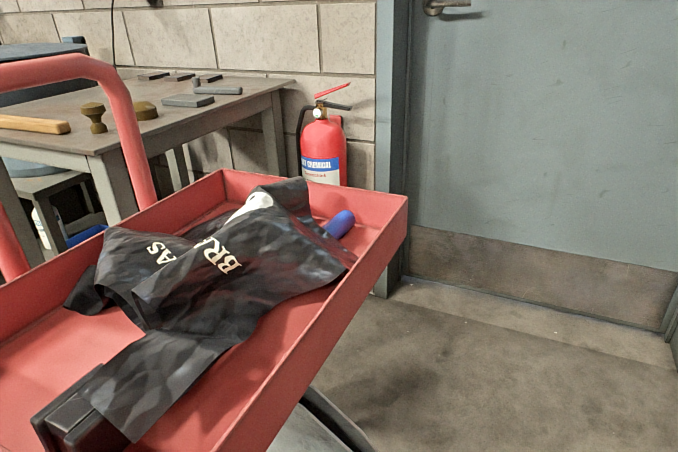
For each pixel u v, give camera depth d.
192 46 1.519
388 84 1.274
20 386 0.380
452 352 1.398
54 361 0.406
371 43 1.246
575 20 1.145
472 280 1.638
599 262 1.402
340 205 0.617
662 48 1.093
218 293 0.414
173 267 0.378
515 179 1.400
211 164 1.735
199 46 1.506
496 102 1.321
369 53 1.262
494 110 1.334
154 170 1.767
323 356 0.390
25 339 0.434
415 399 1.243
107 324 0.450
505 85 1.289
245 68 1.466
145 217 0.564
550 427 1.147
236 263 0.395
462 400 1.234
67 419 0.295
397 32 1.233
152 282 0.372
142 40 1.603
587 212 1.350
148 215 0.568
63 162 0.922
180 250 0.498
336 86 1.353
